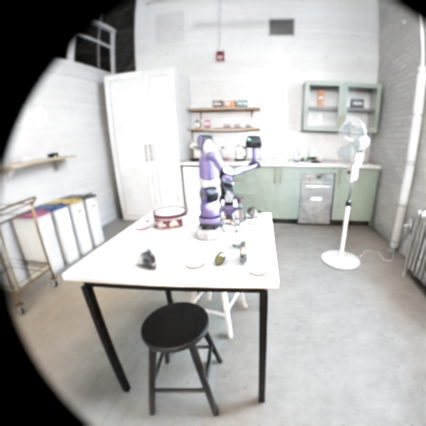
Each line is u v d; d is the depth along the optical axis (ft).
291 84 10.892
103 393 3.393
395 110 8.915
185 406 3.357
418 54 6.900
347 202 7.222
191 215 4.764
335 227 11.114
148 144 10.350
